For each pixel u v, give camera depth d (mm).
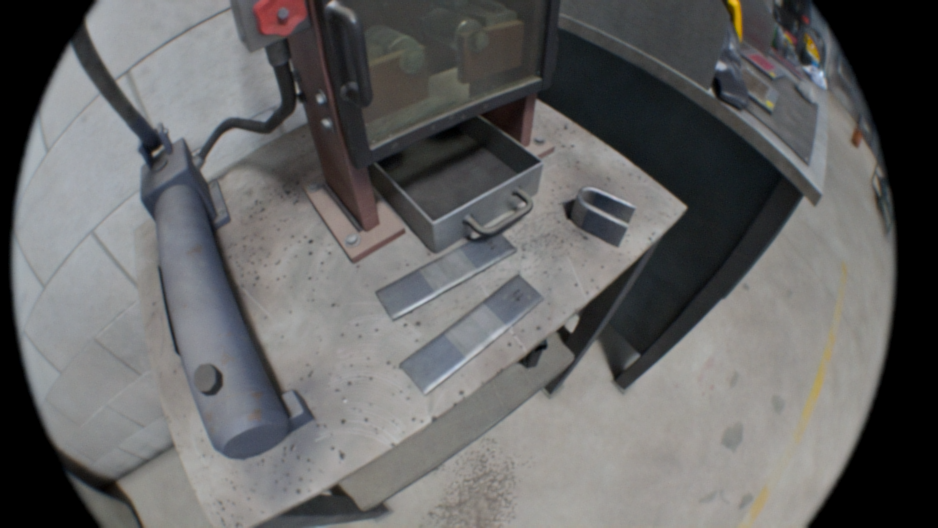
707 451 926
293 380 341
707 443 942
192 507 821
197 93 447
